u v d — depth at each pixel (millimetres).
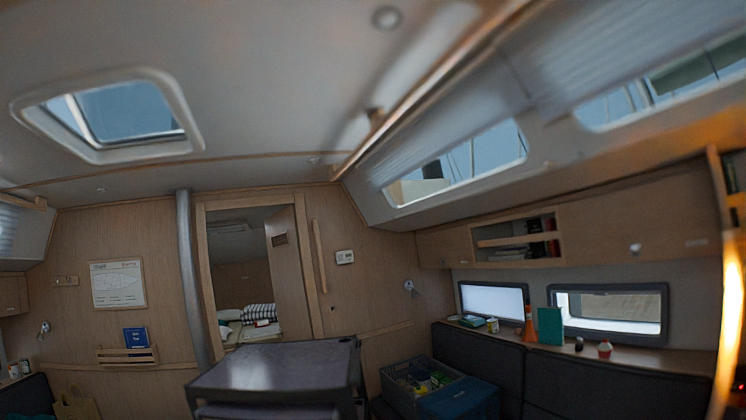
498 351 1202
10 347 699
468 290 1770
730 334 159
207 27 405
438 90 781
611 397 600
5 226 625
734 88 167
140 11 302
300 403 819
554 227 1012
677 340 537
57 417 677
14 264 742
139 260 1260
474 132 756
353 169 1585
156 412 1096
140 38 360
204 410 736
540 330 1092
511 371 1100
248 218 2335
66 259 1053
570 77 456
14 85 253
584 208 768
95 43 311
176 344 1255
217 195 1507
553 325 1030
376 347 1682
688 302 521
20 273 837
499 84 613
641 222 569
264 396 762
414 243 1915
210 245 3223
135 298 1209
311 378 863
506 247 1460
